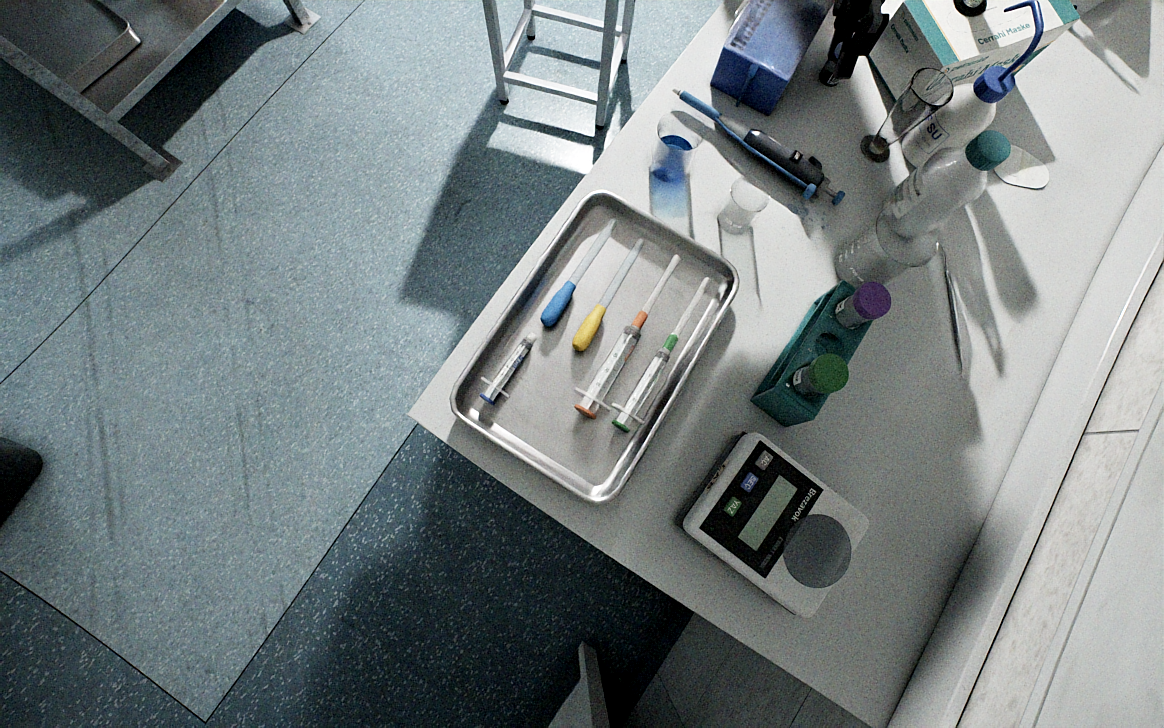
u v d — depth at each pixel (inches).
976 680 18.68
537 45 67.58
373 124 64.35
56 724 49.87
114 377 56.82
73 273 59.10
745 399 22.80
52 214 60.49
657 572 21.24
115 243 60.04
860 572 21.47
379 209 62.01
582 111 65.67
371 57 66.42
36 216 60.36
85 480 54.45
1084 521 18.57
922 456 22.57
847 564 21.52
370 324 59.15
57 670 50.75
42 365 56.80
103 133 62.91
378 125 64.34
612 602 54.17
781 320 23.58
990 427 22.95
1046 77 27.05
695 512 19.27
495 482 56.23
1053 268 24.73
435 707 51.37
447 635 52.88
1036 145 26.16
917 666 20.63
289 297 59.45
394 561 54.17
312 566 53.68
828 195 24.98
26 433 55.24
